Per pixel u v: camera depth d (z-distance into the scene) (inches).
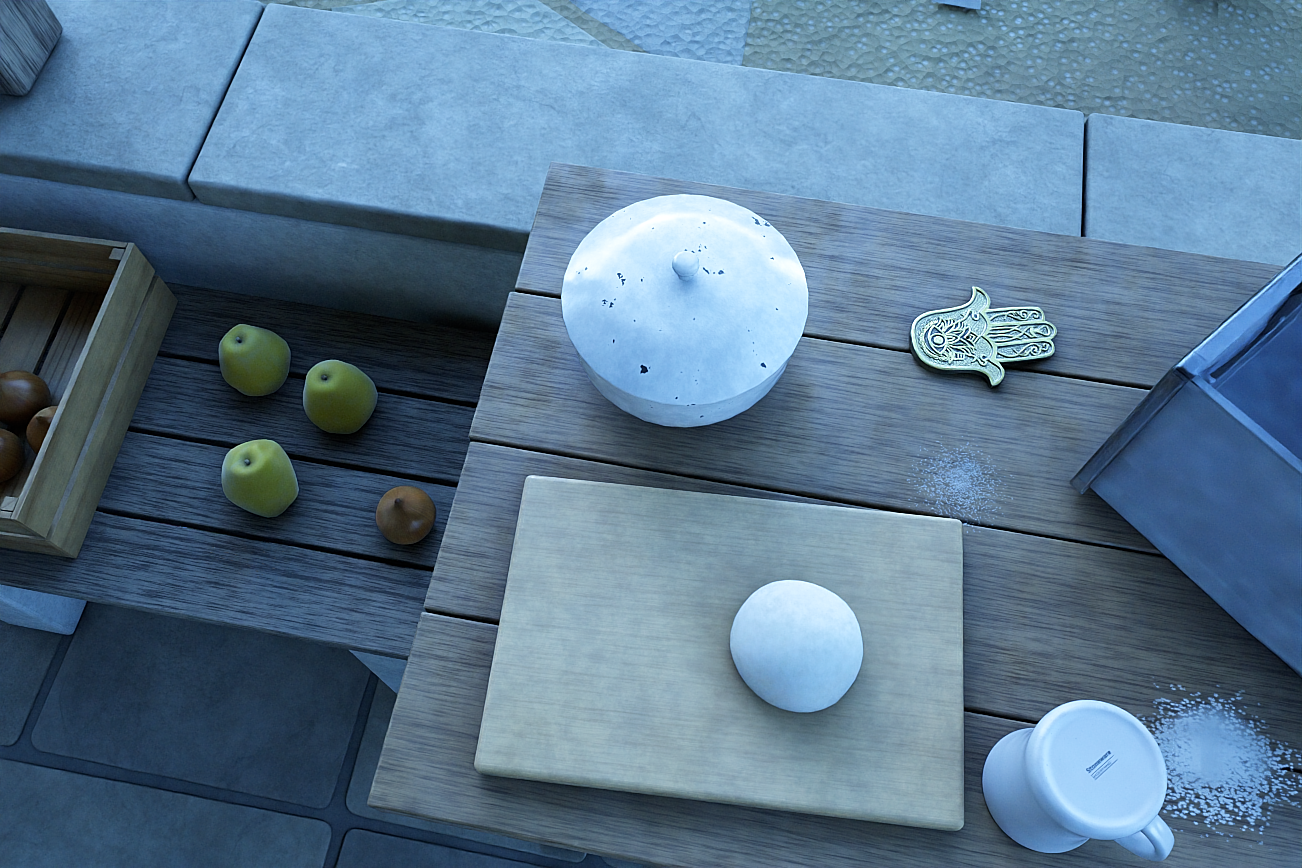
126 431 52.48
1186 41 84.40
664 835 31.10
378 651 47.87
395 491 48.83
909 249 39.53
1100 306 38.41
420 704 32.77
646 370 32.44
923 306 38.50
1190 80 82.73
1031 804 28.43
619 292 33.06
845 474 35.78
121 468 51.72
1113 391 36.97
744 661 31.05
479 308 54.49
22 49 50.15
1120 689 32.71
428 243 49.96
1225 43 84.26
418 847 59.90
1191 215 47.64
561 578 33.48
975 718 32.39
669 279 33.03
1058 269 39.09
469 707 32.71
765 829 31.14
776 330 32.99
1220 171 48.63
